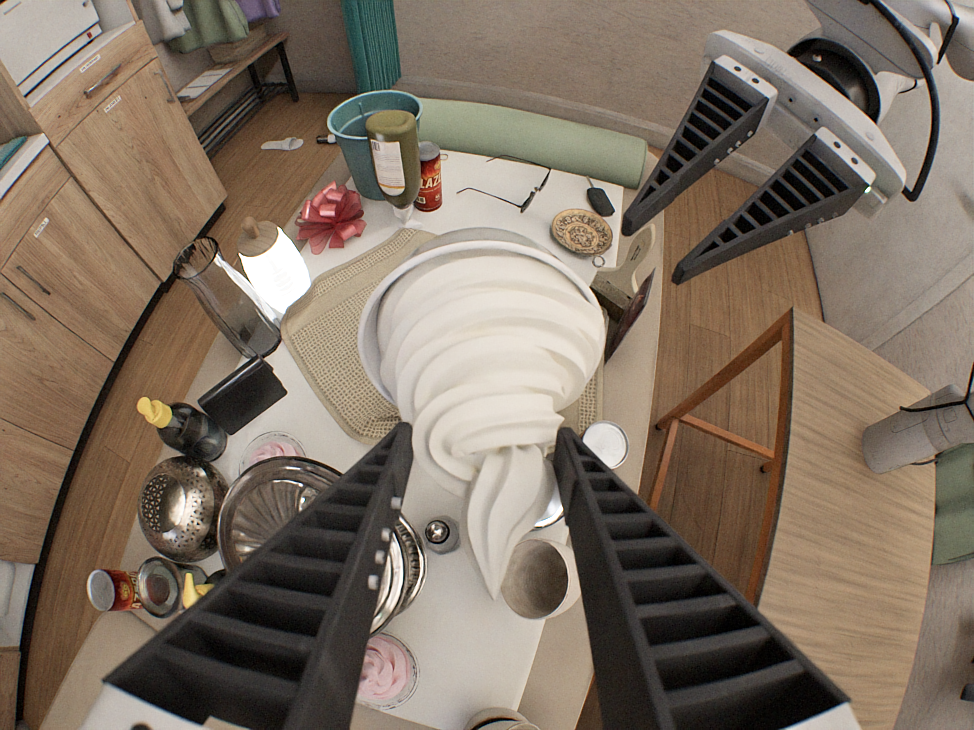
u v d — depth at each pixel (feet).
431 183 2.131
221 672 0.171
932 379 2.540
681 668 0.203
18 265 2.380
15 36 1.440
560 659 1.406
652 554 0.296
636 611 0.232
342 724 0.208
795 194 0.483
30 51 1.706
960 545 1.641
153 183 3.758
